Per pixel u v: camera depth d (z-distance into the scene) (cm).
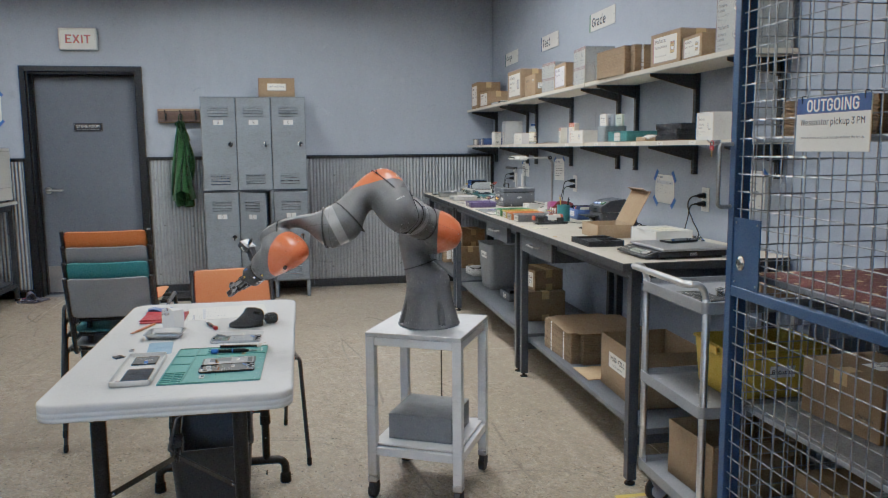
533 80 546.3
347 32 737.1
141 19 703.2
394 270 771.9
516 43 680.8
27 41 688.6
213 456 250.8
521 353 451.4
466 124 768.7
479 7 756.5
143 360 218.9
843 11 272.8
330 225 251.7
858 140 173.2
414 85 754.7
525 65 656.0
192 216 730.7
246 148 681.6
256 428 374.0
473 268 685.8
